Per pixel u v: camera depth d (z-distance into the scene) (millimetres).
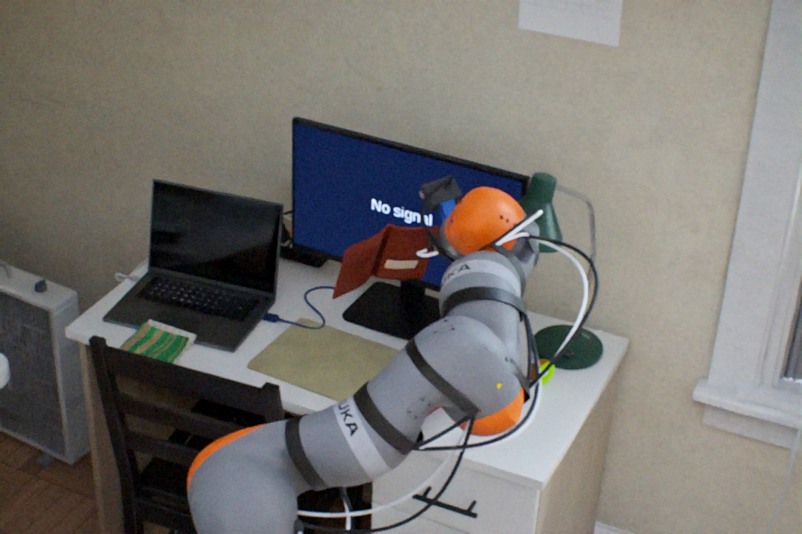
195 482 2208
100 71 3407
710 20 2688
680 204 2907
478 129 3032
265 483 2170
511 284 2337
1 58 3529
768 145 2737
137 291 3114
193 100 3326
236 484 2158
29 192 3711
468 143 3059
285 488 2194
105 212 3622
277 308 3103
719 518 3243
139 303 3072
